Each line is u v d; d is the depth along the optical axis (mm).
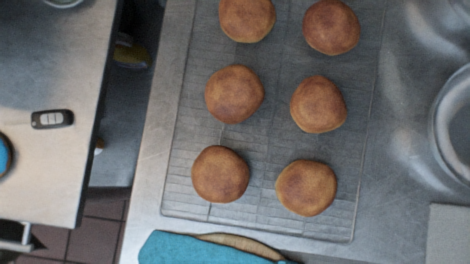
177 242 828
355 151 865
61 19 927
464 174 840
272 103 857
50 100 914
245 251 834
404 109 872
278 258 833
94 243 1740
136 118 1551
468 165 854
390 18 886
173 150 866
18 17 927
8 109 912
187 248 826
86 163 905
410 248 851
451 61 879
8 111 912
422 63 879
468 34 883
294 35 883
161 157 865
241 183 803
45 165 903
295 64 879
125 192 1361
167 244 829
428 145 866
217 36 883
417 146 866
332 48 823
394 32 884
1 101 913
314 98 805
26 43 923
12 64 919
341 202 858
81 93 915
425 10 887
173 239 829
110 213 1750
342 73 877
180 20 885
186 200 858
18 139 907
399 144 866
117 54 1417
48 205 897
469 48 881
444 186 860
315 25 816
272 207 841
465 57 880
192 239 827
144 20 1577
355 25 821
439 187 860
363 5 888
